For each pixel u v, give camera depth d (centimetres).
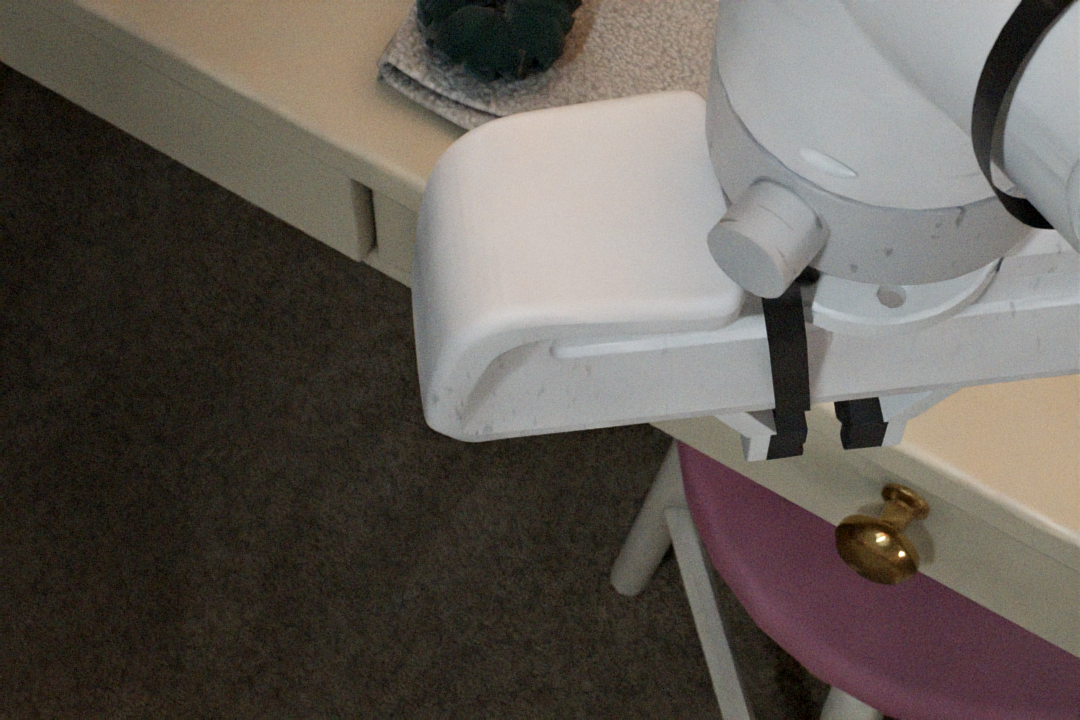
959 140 44.3
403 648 156.2
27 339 163.6
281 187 97.3
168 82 95.1
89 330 164.6
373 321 167.7
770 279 46.8
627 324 50.1
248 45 88.2
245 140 95.6
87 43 96.1
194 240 169.1
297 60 88.2
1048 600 91.8
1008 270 53.2
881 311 51.4
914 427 83.8
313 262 169.4
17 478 158.5
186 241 169.0
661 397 55.3
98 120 173.0
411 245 97.3
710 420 94.2
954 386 57.8
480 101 86.6
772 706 157.4
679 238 50.7
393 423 164.0
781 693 157.9
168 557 157.2
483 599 158.6
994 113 38.4
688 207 51.1
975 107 39.1
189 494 159.6
